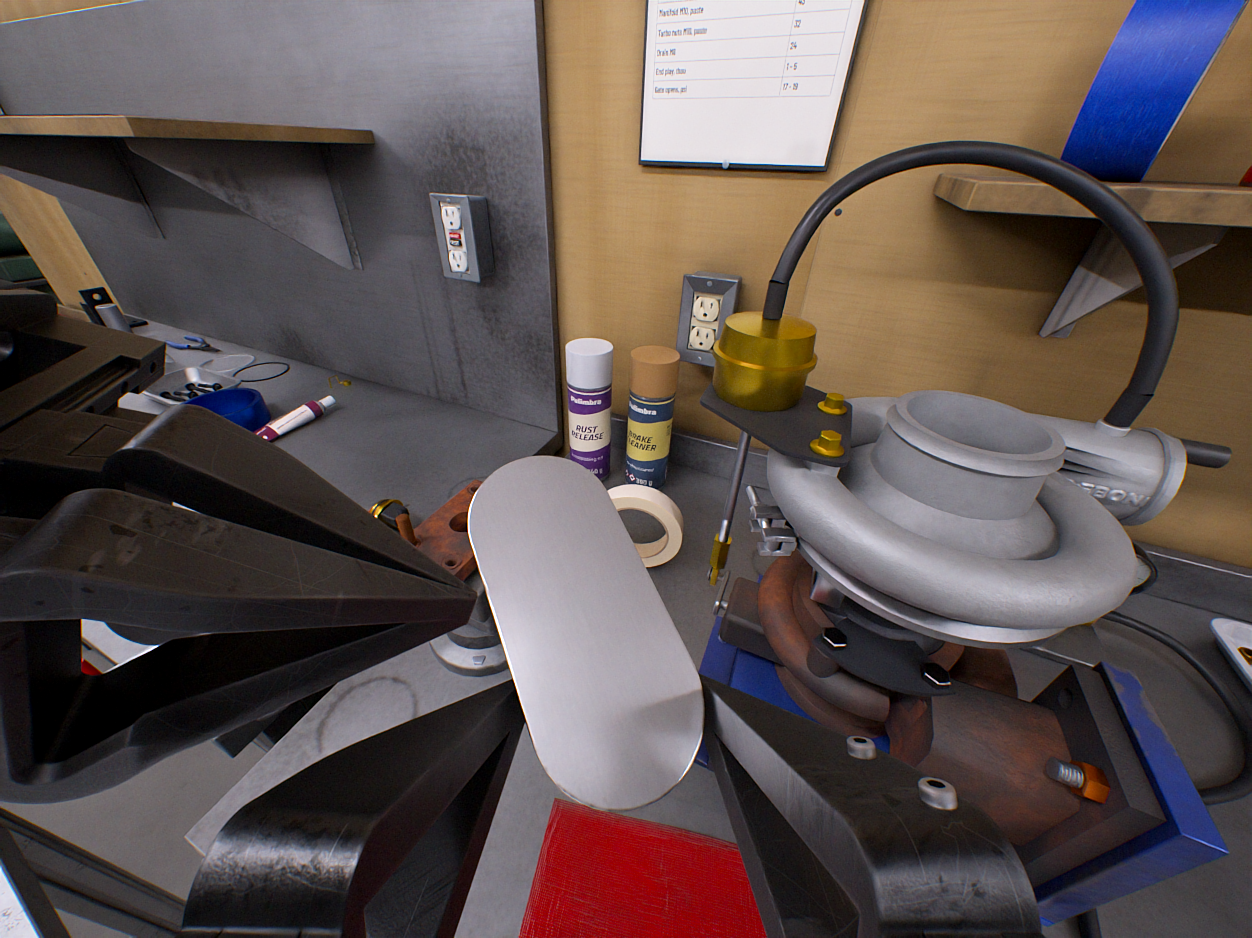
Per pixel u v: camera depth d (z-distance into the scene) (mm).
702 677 125
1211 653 481
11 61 957
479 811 94
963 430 260
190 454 88
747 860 91
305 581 85
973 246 468
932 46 410
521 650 116
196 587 70
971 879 54
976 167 438
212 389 938
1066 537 223
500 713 105
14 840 468
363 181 727
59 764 76
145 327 1242
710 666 447
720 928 301
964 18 394
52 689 75
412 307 823
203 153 601
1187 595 527
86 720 81
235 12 671
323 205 755
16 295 105
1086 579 188
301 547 90
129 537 68
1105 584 188
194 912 53
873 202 484
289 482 101
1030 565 193
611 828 344
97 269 1312
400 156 675
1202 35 268
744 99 480
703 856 331
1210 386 446
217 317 1125
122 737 77
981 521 217
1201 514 501
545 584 126
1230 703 425
